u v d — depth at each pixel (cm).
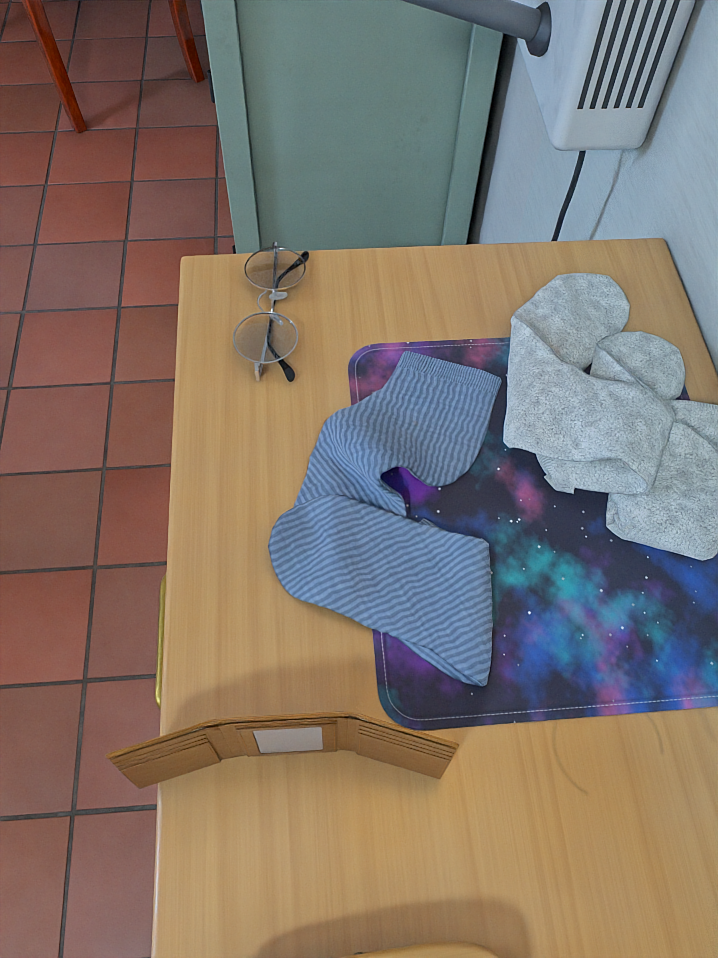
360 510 56.6
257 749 47.6
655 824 47.7
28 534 143.0
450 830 47.3
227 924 44.5
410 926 44.7
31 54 216.9
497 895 45.6
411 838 47.0
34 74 212.3
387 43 116.4
